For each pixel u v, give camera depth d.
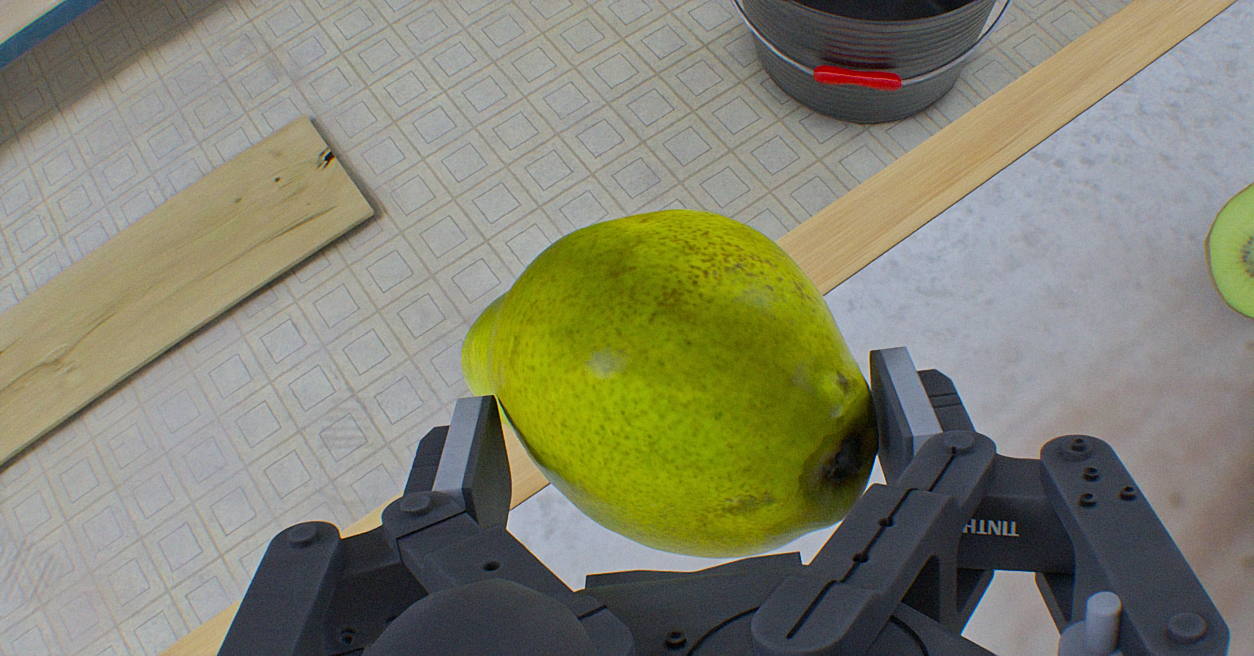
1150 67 0.494
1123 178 0.470
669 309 0.213
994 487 0.194
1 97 1.647
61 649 1.266
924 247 0.463
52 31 1.444
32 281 1.492
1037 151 0.479
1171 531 0.404
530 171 1.492
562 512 0.429
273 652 0.171
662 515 0.224
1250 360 0.430
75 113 1.613
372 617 0.200
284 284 1.452
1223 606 0.390
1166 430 0.421
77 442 1.381
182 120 1.584
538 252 1.441
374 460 1.341
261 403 1.384
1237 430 0.418
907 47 1.308
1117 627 0.155
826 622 0.150
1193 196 0.464
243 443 1.363
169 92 1.609
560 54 1.570
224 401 1.389
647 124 1.509
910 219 0.470
